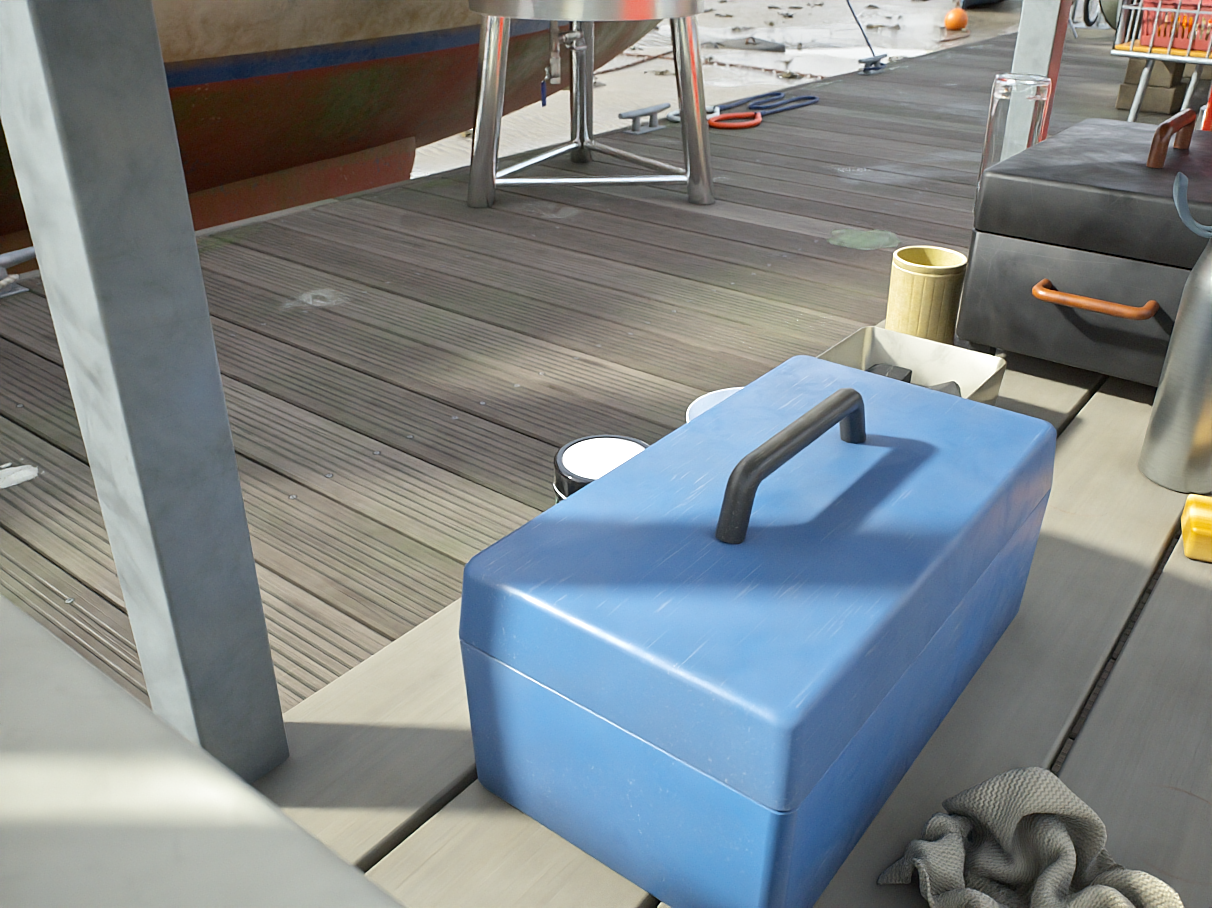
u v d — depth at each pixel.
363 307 2.015
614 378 1.728
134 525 0.500
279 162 3.640
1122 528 0.838
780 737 0.425
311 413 1.596
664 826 0.490
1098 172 1.031
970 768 0.603
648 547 0.534
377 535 1.294
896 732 0.542
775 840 0.446
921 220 2.615
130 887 0.207
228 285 2.118
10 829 0.220
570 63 2.987
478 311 2.001
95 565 1.229
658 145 3.385
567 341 1.870
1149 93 3.993
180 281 0.466
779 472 0.606
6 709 0.252
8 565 1.227
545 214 2.625
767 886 0.461
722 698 0.438
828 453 0.628
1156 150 1.044
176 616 0.515
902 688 0.523
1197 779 0.598
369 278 2.168
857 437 0.637
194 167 3.286
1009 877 0.512
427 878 0.532
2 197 2.847
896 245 2.419
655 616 0.483
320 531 1.301
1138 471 0.923
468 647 0.535
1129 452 0.955
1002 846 0.521
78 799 0.227
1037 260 1.034
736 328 1.937
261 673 0.570
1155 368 1.002
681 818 0.479
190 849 0.216
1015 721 0.638
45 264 0.456
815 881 0.502
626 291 2.116
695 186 2.705
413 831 0.570
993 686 0.667
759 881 0.462
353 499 1.369
